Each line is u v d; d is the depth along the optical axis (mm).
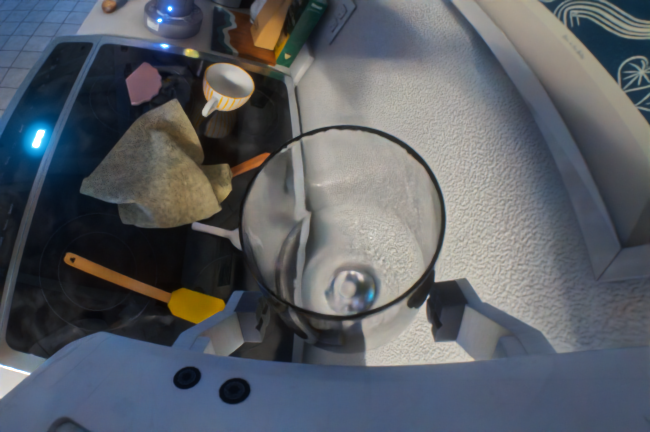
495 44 146
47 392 72
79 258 423
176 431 52
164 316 420
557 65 97
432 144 259
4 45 1724
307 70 623
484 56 174
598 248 72
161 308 424
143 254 449
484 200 184
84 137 505
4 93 1571
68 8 1961
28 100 530
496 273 160
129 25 657
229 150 543
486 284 168
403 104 310
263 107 601
